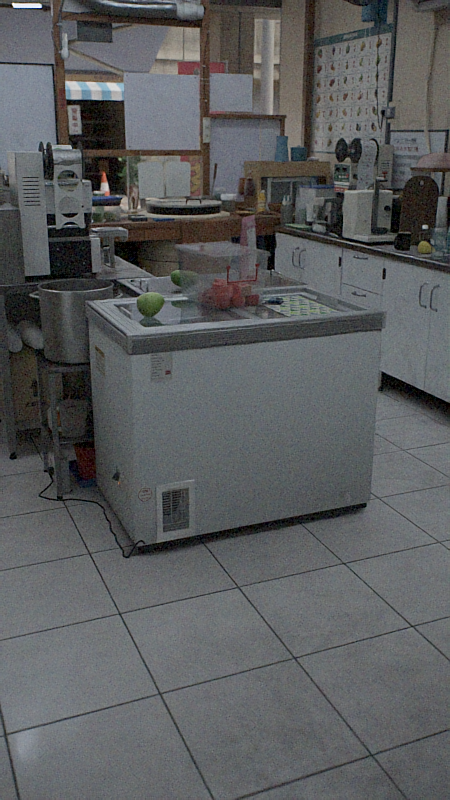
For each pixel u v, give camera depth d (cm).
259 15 950.1
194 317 324.0
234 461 289.1
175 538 287.3
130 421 269.9
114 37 977.6
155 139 612.1
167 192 624.5
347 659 231.7
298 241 544.5
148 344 262.0
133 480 276.1
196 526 291.0
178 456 279.4
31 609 255.4
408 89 541.8
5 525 310.5
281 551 291.9
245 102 631.2
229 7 917.0
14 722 206.1
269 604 258.7
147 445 273.5
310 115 649.0
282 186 624.6
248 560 285.6
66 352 319.5
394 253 439.7
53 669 226.8
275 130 647.7
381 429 414.5
